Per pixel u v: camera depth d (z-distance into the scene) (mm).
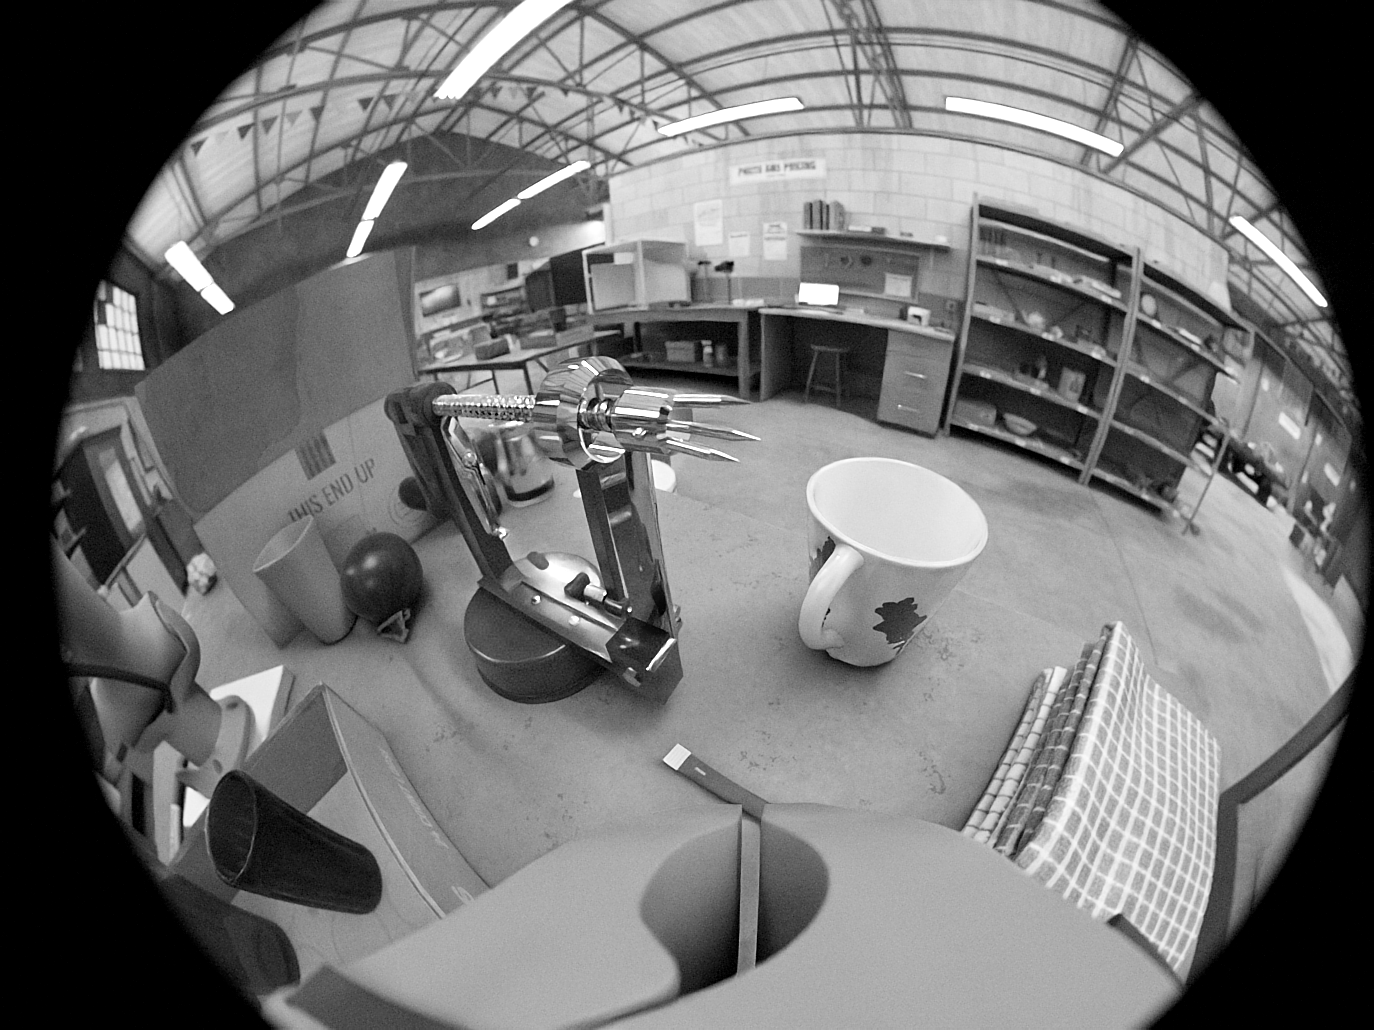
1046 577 1200
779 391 3101
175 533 1066
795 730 180
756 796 148
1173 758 59
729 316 2479
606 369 93
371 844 99
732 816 68
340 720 112
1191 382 1033
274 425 157
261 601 172
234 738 88
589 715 189
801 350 3025
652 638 163
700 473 1939
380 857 95
